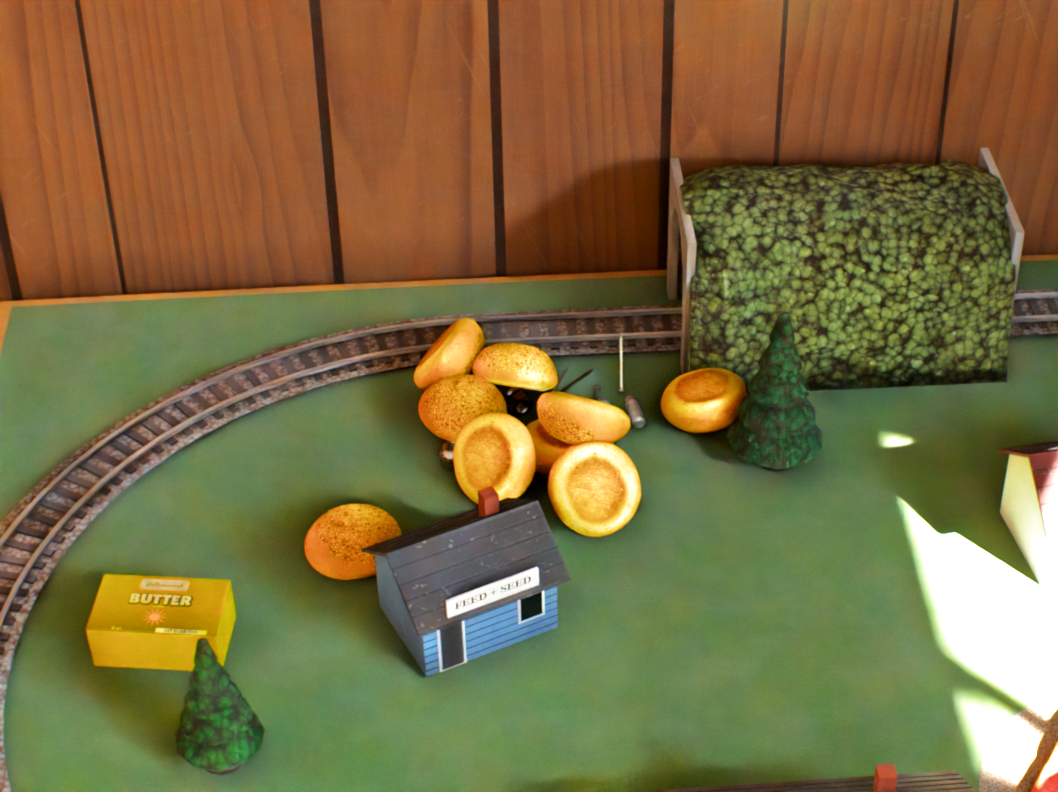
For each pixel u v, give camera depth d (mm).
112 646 1513
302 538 1641
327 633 1560
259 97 1799
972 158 1910
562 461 1628
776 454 1683
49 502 1659
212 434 1739
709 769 1462
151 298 1890
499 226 1911
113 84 1775
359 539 1592
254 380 1785
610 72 1817
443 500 1679
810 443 1696
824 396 1790
